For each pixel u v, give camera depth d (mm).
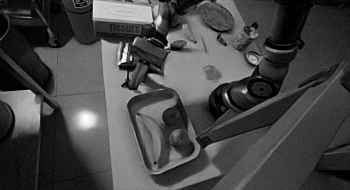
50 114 1159
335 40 2651
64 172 1041
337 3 3134
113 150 498
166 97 616
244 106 542
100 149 1146
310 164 106
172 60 701
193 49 759
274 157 102
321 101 136
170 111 546
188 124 569
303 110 128
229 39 854
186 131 579
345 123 1889
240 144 615
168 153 533
